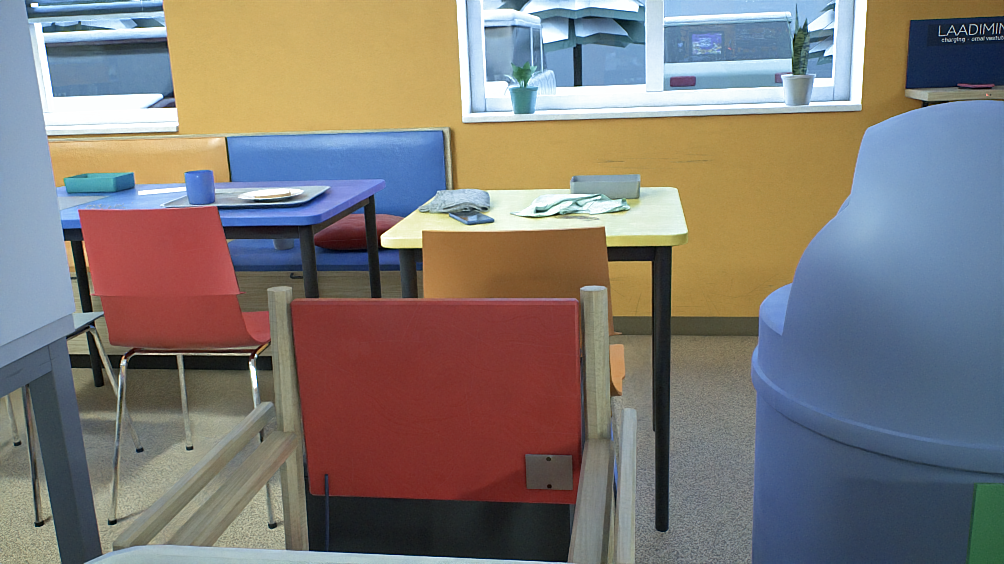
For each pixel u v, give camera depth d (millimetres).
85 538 1422
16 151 1244
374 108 3614
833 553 995
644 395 3049
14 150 1240
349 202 2658
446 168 3596
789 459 1035
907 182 916
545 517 1167
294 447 995
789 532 1052
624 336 3679
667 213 2216
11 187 1234
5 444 2867
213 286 2170
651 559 2073
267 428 2906
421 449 990
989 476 880
